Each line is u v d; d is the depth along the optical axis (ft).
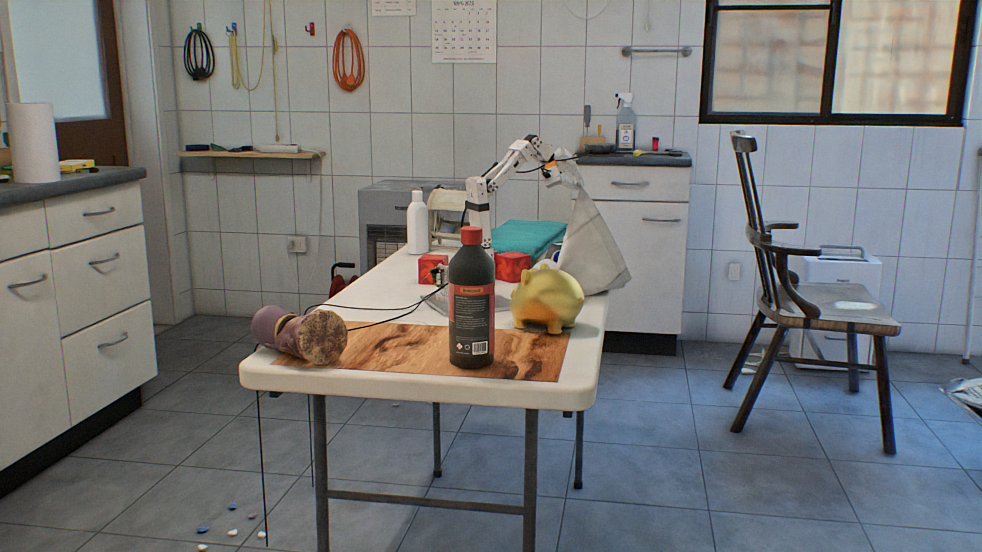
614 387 11.115
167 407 10.366
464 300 4.428
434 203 7.609
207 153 13.126
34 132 8.066
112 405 9.805
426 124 13.030
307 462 8.899
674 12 12.060
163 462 8.880
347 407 10.391
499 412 10.259
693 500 8.133
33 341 8.123
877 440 9.513
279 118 13.400
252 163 13.649
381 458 9.001
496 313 5.635
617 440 9.479
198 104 13.569
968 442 9.472
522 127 12.795
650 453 9.152
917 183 12.050
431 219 7.691
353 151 13.323
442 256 6.476
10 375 7.839
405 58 12.847
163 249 13.544
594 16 12.079
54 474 8.600
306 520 7.729
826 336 11.612
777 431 9.745
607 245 6.104
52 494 8.187
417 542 7.371
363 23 12.830
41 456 8.643
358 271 13.779
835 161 12.165
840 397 10.801
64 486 8.348
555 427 9.825
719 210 12.596
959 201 12.013
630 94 12.248
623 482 8.490
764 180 12.389
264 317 4.736
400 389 4.421
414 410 10.309
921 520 7.785
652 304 12.022
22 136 8.042
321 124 13.307
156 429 9.713
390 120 13.109
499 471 8.714
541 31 12.428
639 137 12.544
